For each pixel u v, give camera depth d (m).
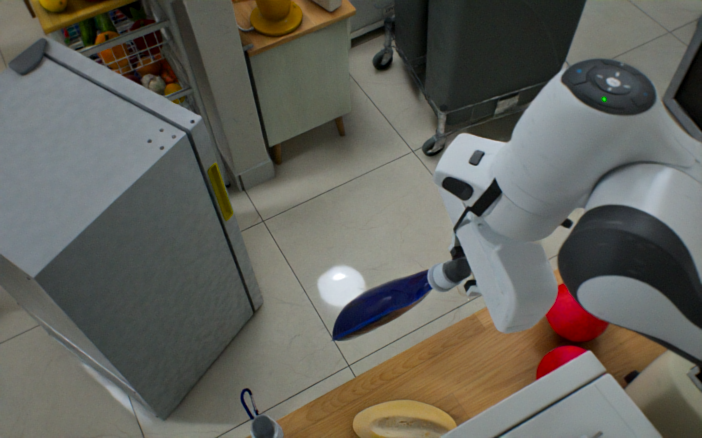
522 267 0.649
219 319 1.833
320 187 2.292
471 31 1.914
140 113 1.353
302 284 2.079
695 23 2.644
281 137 2.229
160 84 2.061
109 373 1.708
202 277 1.641
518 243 0.675
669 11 2.692
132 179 1.256
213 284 1.707
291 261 2.129
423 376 1.011
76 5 1.591
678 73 2.277
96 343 1.395
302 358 1.940
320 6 1.969
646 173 0.518
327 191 2.280
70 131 1.336
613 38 2.621
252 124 2.088
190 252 1.539
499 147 0.646
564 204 0.585
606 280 0.482
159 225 1.385
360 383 1.010
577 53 2.585
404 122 2.438
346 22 1.988
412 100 2.498
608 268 0.479
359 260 2.116
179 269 1.533
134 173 1.264
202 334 1.789
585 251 0.493
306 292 2.062
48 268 1.166
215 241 1.612
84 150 1.305
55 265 1.178
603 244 0.483
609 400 0.706
